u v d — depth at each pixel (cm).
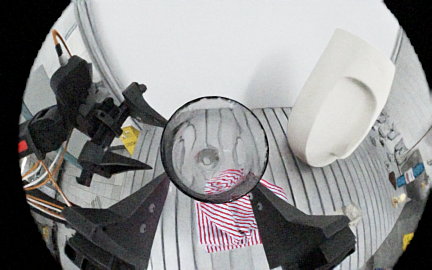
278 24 20.6
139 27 16.6
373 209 17.1
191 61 29.0
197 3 15.5
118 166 11.1
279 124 43.3
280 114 44.7
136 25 15.7
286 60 30.0
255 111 46.2
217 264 18.8
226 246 21.6
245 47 27.0
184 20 18.8
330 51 12.1
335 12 11.6
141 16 14.2
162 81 32.5
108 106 10.5
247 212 25.9
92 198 91.4
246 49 27.5
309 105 20.1
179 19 18.3
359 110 12.5
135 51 21.9
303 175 30.3
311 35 21.5
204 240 20.9
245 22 20.8
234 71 33.3
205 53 27.6
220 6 16.9
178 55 26.7
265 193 7.6
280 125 42.5
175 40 22.9
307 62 29.7
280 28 21.5
